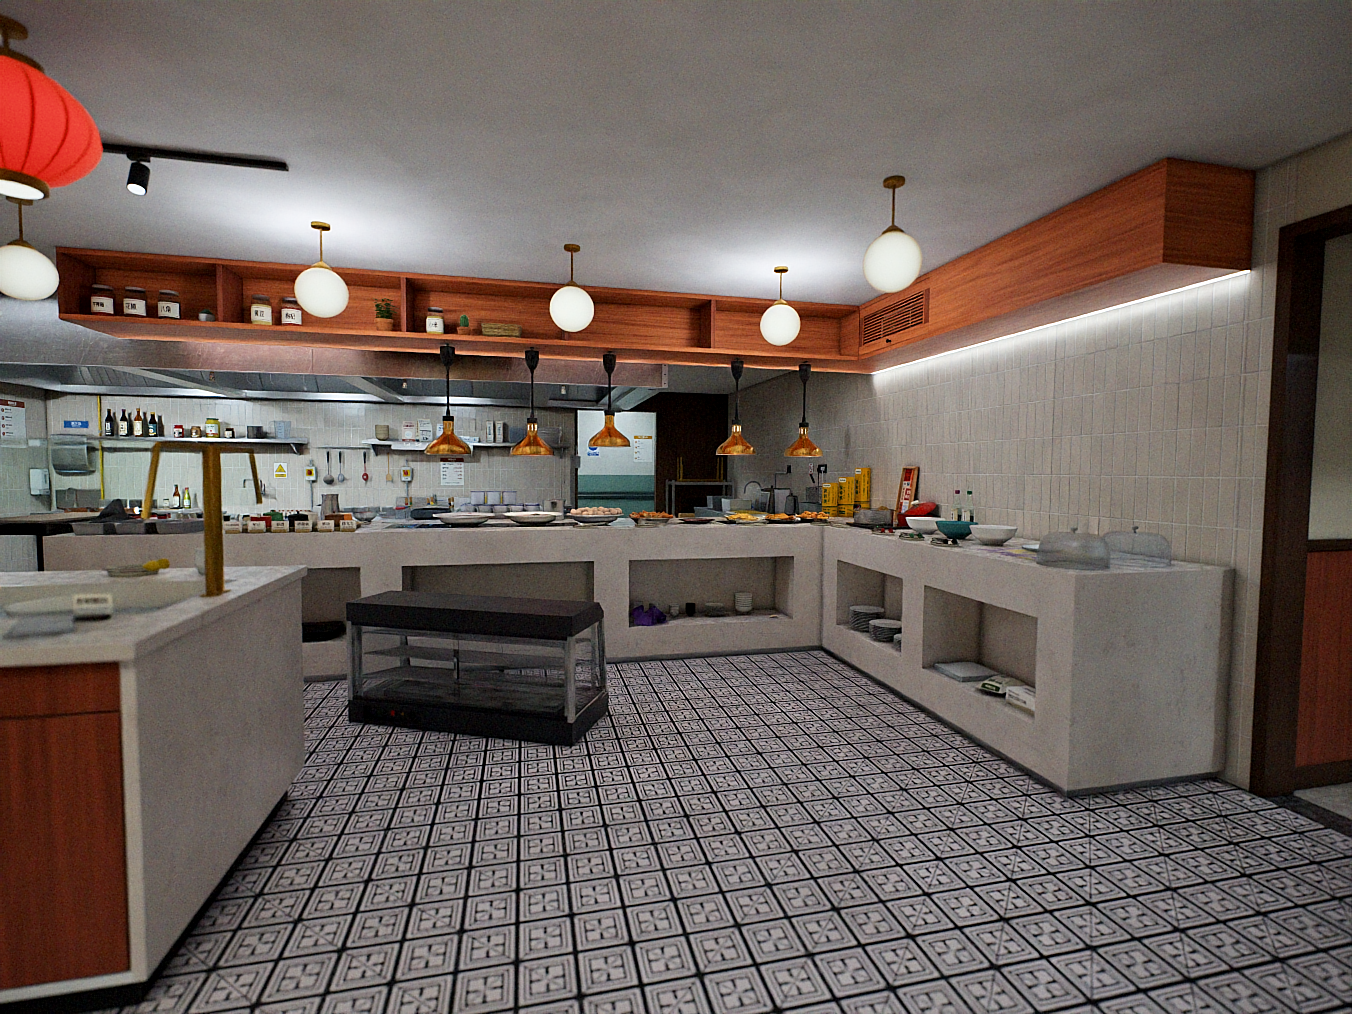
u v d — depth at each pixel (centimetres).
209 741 183.2
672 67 199.8
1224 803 258.3
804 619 467.3
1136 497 316.7
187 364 472.3
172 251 375.3
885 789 267.4
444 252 373.2
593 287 439.7
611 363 457.7
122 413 633.9
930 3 171.6
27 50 194.1
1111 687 260.7
